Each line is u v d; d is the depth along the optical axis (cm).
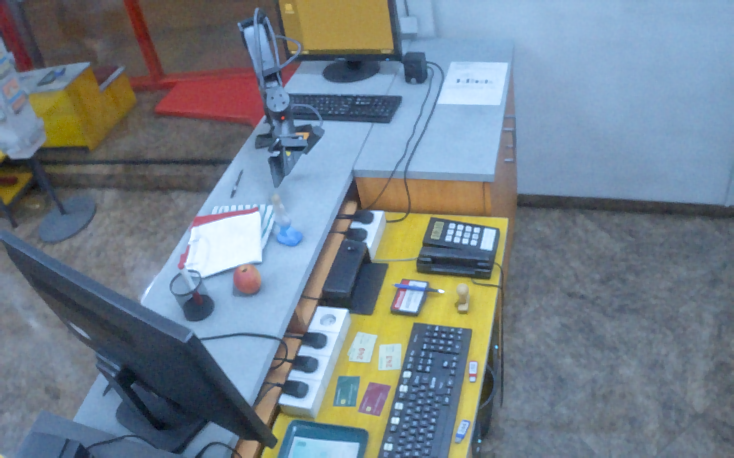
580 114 246.6
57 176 373.4
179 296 137.2
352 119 197.2
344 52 213.7
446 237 165.2
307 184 176.5
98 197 359.8
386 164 177.1
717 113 224.4
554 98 245.3
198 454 114.5
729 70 209.9
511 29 230.0
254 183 181.6
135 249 313.9
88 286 94.2
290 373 140.3
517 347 228.3
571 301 239.6
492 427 204.5
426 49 229.0
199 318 142.5
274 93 153.6
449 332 144.8
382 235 177.3
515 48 235.2
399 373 140.7
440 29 238.9
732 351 203.2
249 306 144.2
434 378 135.4
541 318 236.4
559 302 240.5
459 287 148.0
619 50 221.5
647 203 265.2
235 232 161.3
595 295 239.3
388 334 150.0
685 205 259.2
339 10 204.0
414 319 152.1
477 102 194.2
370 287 161.8
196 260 157.2
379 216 176.6
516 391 213.7
